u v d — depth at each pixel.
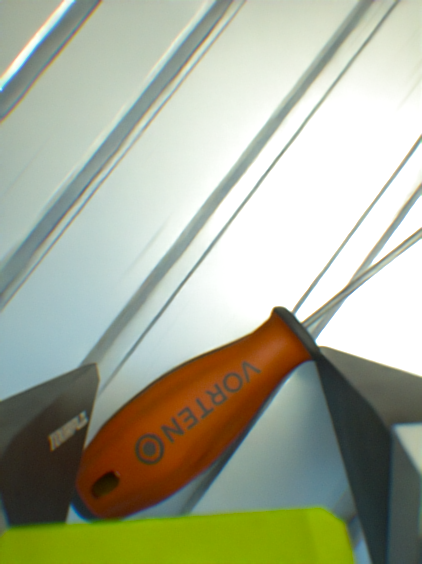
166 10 0.161
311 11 0.157
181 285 0.147
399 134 0.148
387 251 0.143
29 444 0.089
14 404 0.102
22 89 0.172
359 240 0.156
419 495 0.064
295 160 0.149
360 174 0.147
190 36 0.162
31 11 0.166
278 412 0.138
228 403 0.116
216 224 0.161
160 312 0.146
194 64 0.159
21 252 0.157
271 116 0.153
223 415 0.116
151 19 0.161
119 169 0.154
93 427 0.142
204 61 0.157
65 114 0.158
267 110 0.153
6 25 0.166
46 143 0.157
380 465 0.080
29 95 0.161
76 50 0.162
